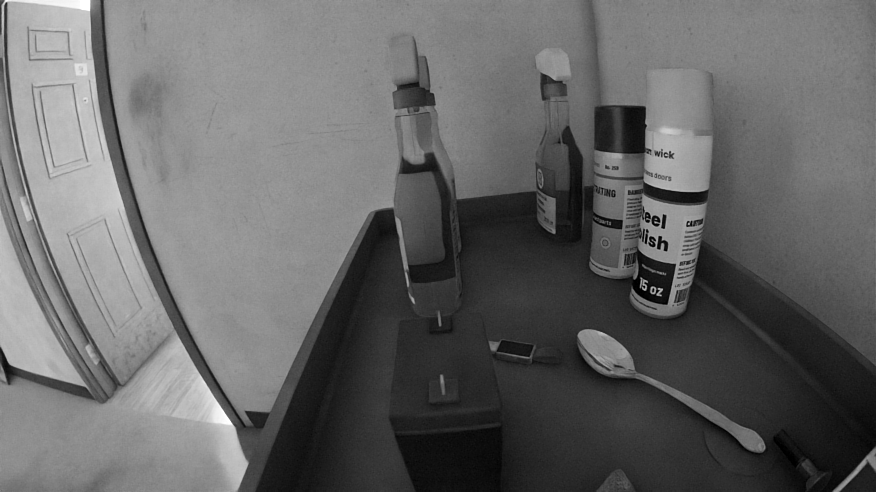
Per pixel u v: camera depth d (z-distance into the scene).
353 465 0.196
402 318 0.359
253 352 0.934
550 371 0.259
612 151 0.322
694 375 0.216
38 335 0.963
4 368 1.039
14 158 0.728
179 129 0.672
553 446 0.193
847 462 0.089
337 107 0.678
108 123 0.633
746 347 0.222
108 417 1.030
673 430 0.178
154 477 0.802
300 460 0.192
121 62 0.584
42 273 0.881
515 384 0.252
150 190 0.727
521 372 0.263
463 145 0.718
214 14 0.573
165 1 0.540
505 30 0.622
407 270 0.337
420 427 0.125
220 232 0.780
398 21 0.611
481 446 0.132
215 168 0.716
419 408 0.126
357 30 0.616
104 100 0.607
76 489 0.634
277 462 0.164
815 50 0.167
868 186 0.144
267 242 0.794
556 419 0.213
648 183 0.268
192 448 0.959
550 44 0.632
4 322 0.951
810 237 0.223
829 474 0.082
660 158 0.246
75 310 1.045
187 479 0.826
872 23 0.092
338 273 0.374
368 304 0.393
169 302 0.851
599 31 0.601
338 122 0.691
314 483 0.182
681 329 0.269
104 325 1.201
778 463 0.121
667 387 0.204
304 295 0.855
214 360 0.953
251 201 0.752
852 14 0.108
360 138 0.706
